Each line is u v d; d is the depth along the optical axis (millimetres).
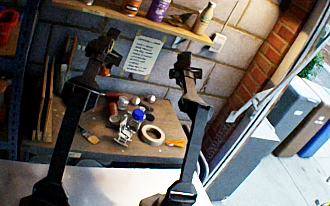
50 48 1186
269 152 3250
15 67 723
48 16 1081
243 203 2509
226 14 1354
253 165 2168
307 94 2652
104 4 1080
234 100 1722
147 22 1104
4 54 702
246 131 1661
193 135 872
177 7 1254
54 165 655
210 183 2105
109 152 1100
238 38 1479
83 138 1096
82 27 1175
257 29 1473
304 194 3034
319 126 3208
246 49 1547
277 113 2818
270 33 1509
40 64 1220
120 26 1233
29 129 995
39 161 1214
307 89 2778
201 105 907
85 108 691
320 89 3125
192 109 892
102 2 1092
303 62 1340
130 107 1402
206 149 1902
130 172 1044
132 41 1304
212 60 1528
